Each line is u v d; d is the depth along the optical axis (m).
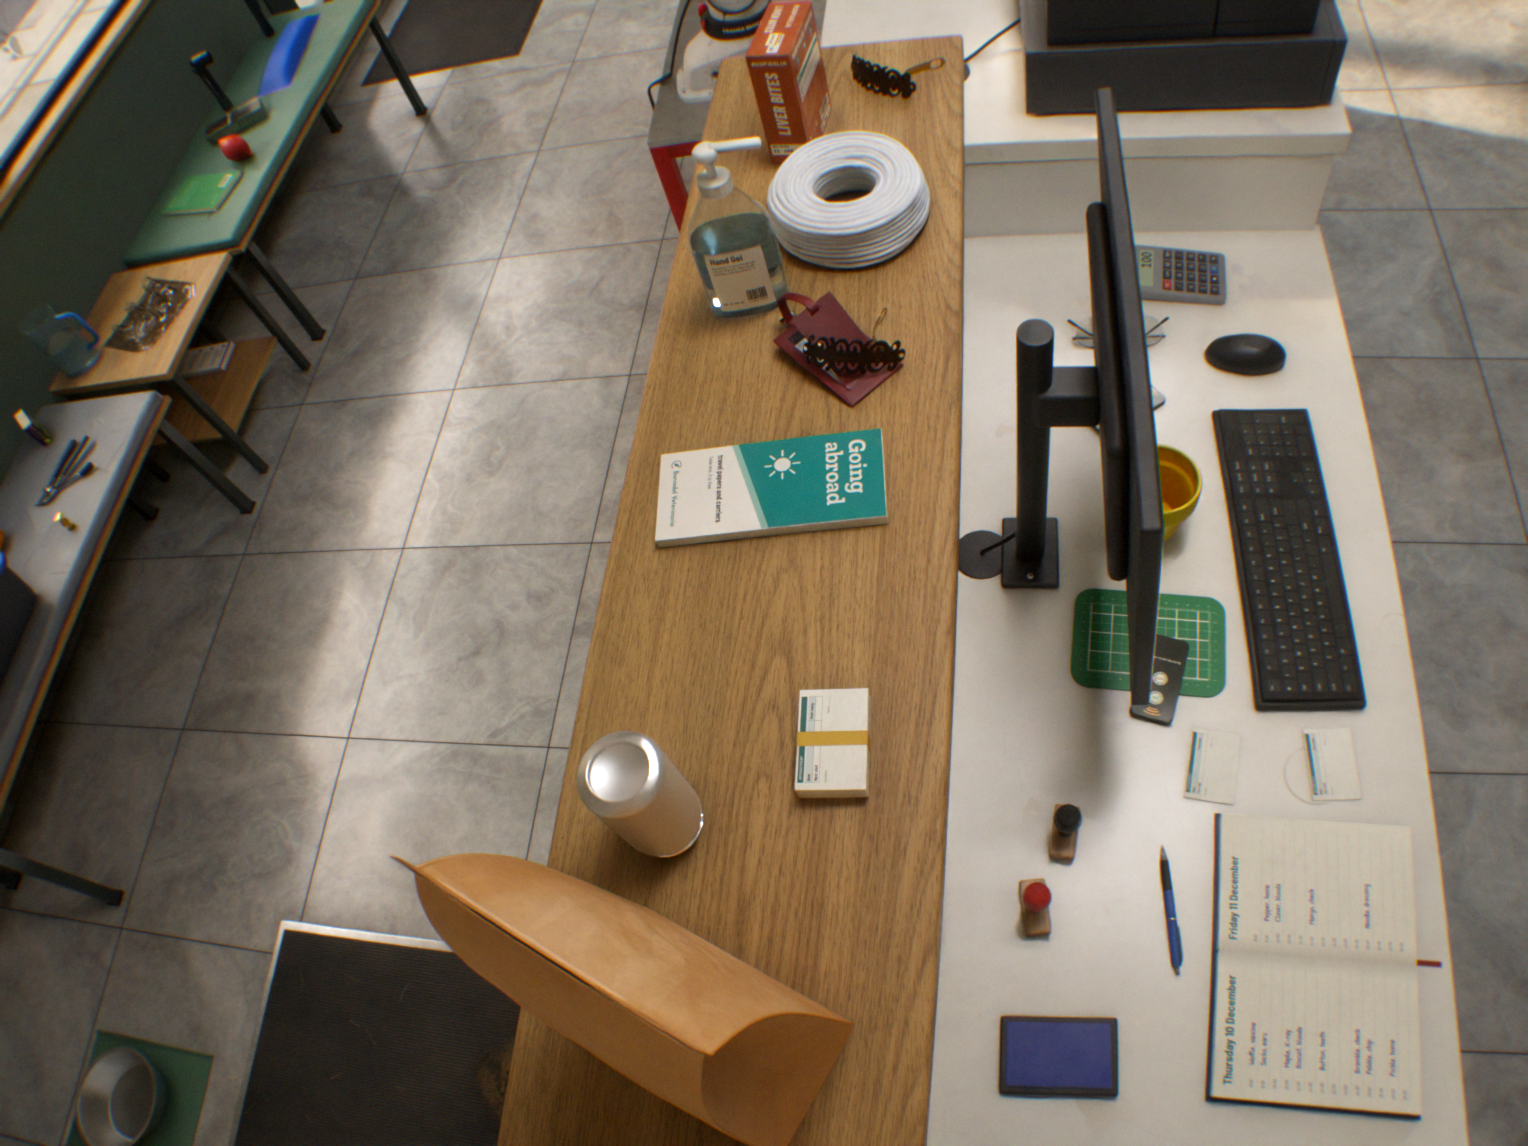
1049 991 1.052
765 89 1.067
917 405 0.965
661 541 0.946
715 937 0.788
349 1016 1.917
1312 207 1.373
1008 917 1.095
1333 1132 0.930
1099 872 1.094
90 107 2.566
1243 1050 0.969
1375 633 1.137
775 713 0.859
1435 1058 0.936
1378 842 1.024
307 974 1.973
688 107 1.839
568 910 0.530
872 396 0.981
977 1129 1.008
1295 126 1.273
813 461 0.946
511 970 0.508
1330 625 1.137
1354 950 0.984
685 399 1.028
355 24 2.911
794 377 1.011
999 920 1.096
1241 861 1.050
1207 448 1.290
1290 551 1.185
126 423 2.249
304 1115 1.846
